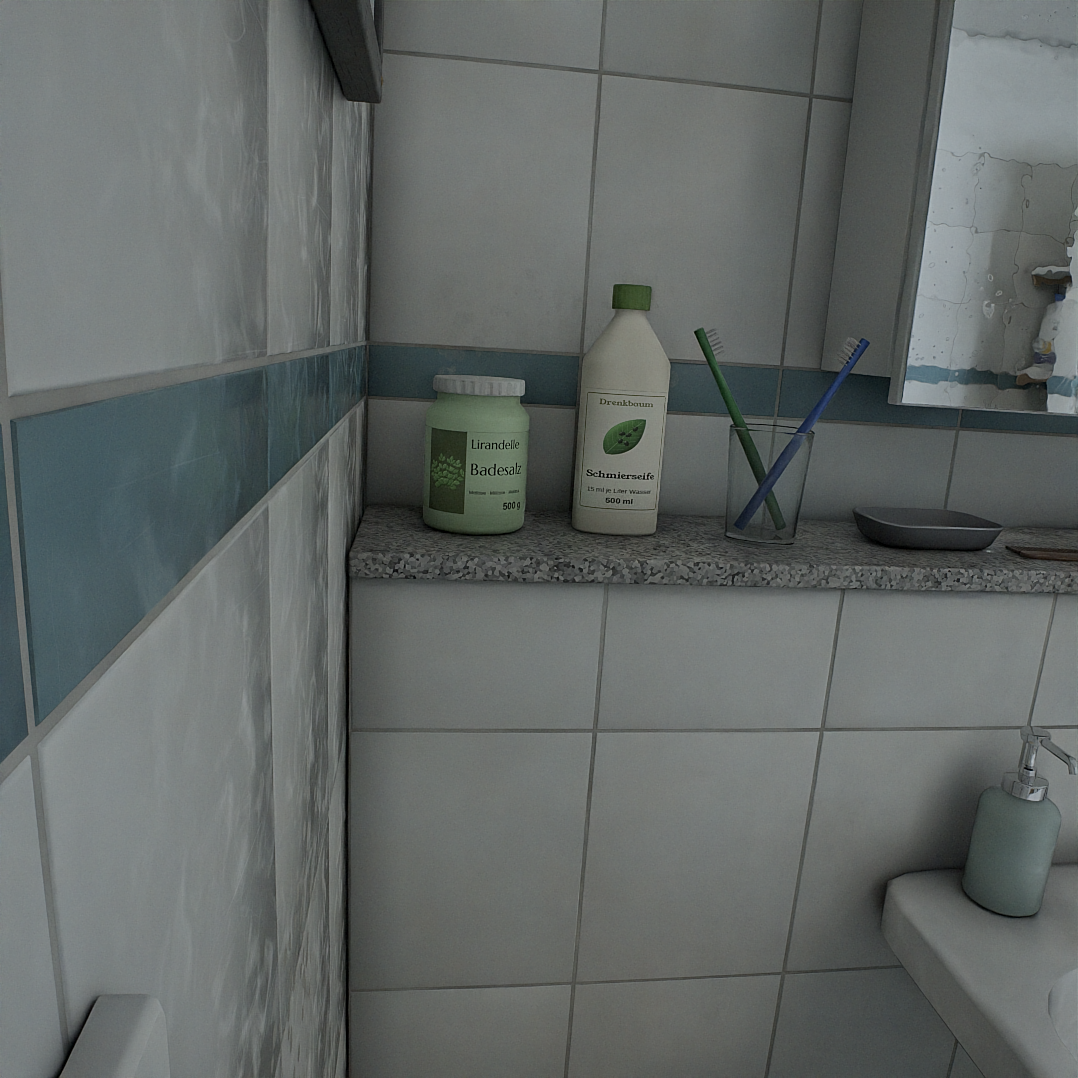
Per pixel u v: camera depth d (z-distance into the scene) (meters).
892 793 0.766
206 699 0.234
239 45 0.244
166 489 0.192
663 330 0.823
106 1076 0.136
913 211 0.696
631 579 0.675
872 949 0.805
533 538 0.723
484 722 0.701
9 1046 0.120
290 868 0.400
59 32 0.127
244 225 0.262
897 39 0.714
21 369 0.121
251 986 0.306
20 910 0.124
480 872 0.733
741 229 0.810
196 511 0.218
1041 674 0.757
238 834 0.280
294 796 0.409
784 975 0.800
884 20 0.735
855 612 0.719
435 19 0.736
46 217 0.127
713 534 0.782
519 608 0.682
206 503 0.228
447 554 0.655
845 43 0.781
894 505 0.895
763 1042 0.816
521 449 0.722
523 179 0.776
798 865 0.772
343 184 0.541
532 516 0.812
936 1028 0.840
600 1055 0.795
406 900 0.731
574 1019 0.782
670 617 0.699
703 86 0.776
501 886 0.739
